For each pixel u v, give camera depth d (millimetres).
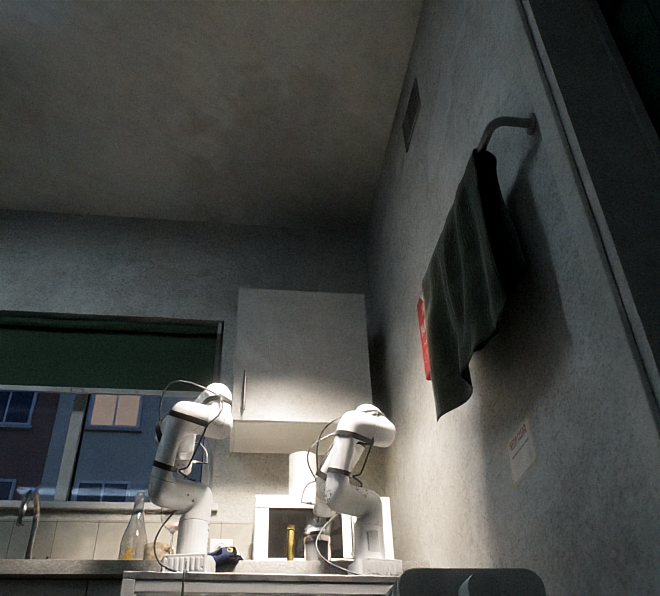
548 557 1373
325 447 2881
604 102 1428
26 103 2978
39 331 3179
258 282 3424
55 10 2640
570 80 1459
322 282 3476
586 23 1600
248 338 2873
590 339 1253
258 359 2821
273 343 2875
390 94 3000
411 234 2661
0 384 2996
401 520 2578
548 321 1429
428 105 2507
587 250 1253
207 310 3289
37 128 3087
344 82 2943
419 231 2540
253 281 3424
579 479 1266
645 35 1430
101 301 3241
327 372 2827
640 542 1067
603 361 1204
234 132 3140
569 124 1382
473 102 1994
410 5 2670
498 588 1054
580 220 1285
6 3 2612
